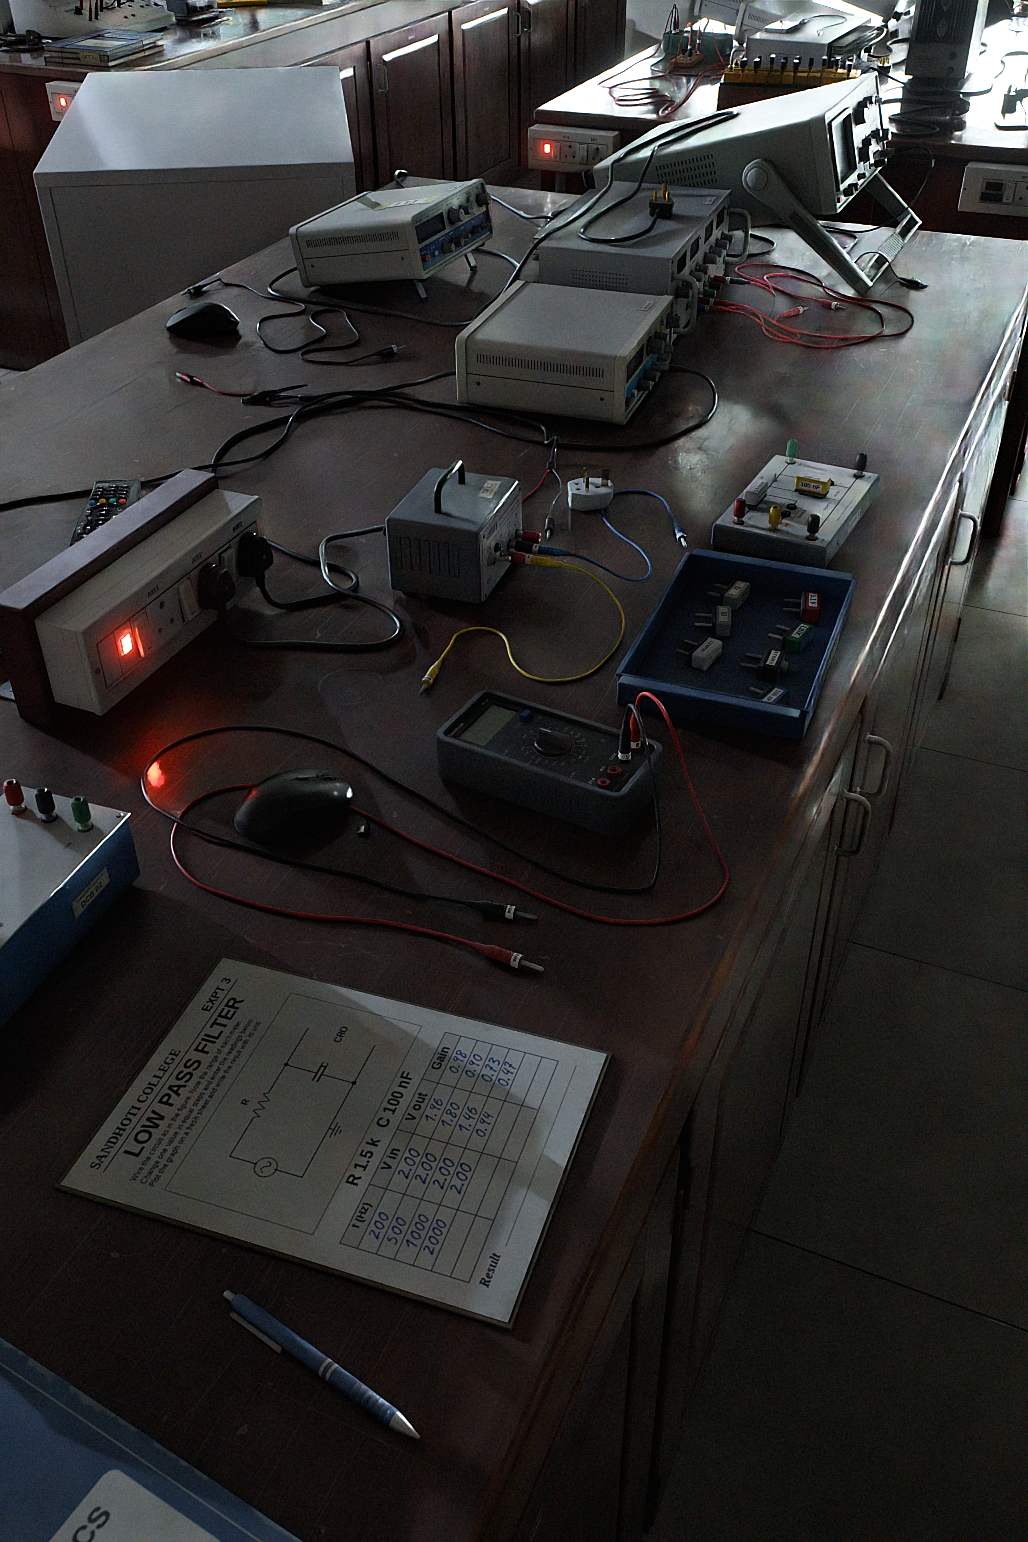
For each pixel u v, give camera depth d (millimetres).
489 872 1089
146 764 1208
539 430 1789
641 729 1082
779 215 2171
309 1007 976
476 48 5412
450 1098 909
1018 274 2269
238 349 2032
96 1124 899
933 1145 1961
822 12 3682
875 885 2401
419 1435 734
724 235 2182
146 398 1884
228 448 1751
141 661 1267
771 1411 1655
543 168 3317
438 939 1033
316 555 1521
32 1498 699
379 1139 883
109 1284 807
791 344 2029
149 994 991
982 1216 1868
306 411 1832
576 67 6343
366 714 1273
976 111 3207
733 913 1053
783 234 2466
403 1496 709
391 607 1429
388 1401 749
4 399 1883
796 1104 2020
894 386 1895
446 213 2178
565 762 1147
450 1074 926
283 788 1123
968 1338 1728
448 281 2276
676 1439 1484
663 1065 934
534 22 5829
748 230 2201
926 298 2182
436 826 1141
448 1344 774
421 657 1351
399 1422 731
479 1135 885
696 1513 1563
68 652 1201
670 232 2011
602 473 1590
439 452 1737
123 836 1051
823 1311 1758
